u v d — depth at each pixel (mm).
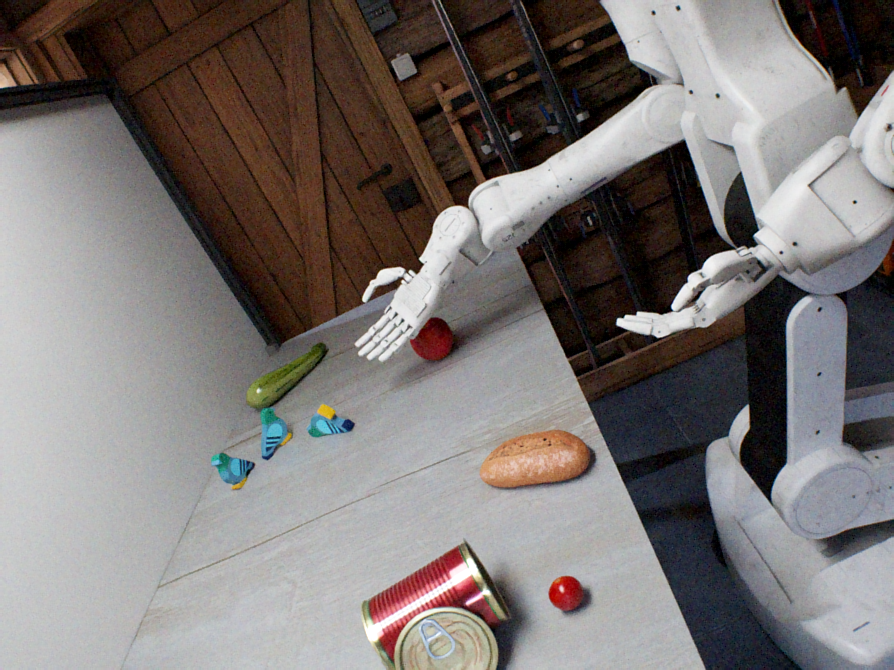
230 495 1033
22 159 976
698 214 2256
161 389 1107
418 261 2436
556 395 849
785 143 620
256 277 2422
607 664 480
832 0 1879
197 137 2182
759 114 612
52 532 747
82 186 1116
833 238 539
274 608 727
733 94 628
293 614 703
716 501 1140
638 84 2046
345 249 2398
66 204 1050
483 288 1315
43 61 1878
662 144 870
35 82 1860
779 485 860
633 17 815
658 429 1886
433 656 510
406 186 2283
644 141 872
